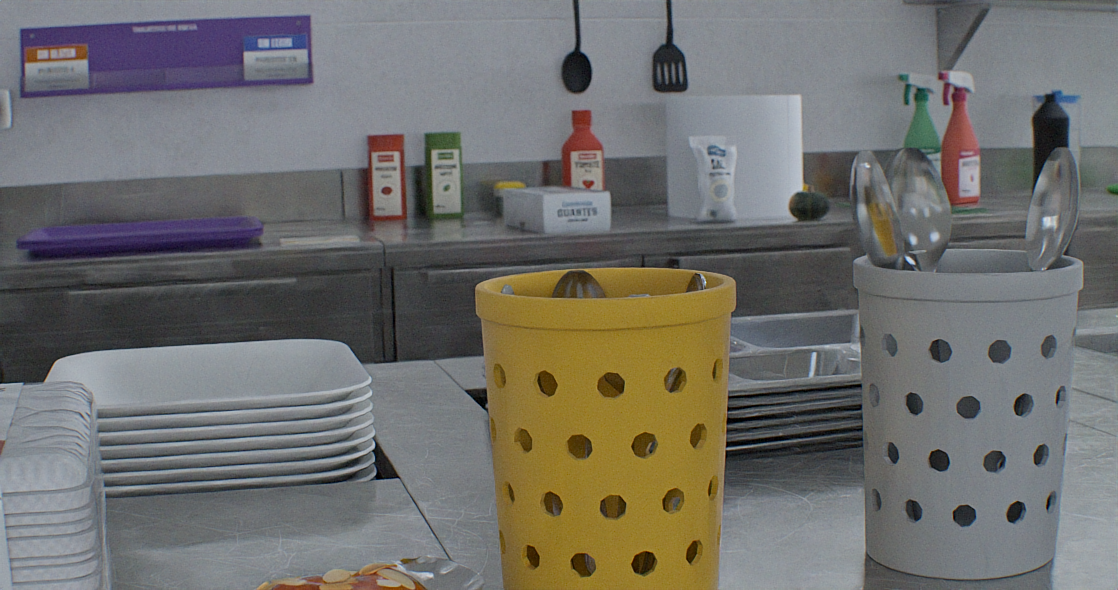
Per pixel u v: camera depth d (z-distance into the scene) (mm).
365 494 773
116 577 631
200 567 647
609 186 2945
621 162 2945
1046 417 585
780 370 942
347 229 2559
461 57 2872
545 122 2927
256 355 974
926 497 594
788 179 2574
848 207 2752
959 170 2781
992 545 588
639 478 542
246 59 2751
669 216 2637
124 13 2704
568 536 548
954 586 585
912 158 672
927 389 587
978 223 2516
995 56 3157
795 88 3048
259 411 793
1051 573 591
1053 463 594
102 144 2723
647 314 530
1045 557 601
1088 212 2573
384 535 696
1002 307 571
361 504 753
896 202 670
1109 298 2673
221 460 798
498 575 631
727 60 3004
